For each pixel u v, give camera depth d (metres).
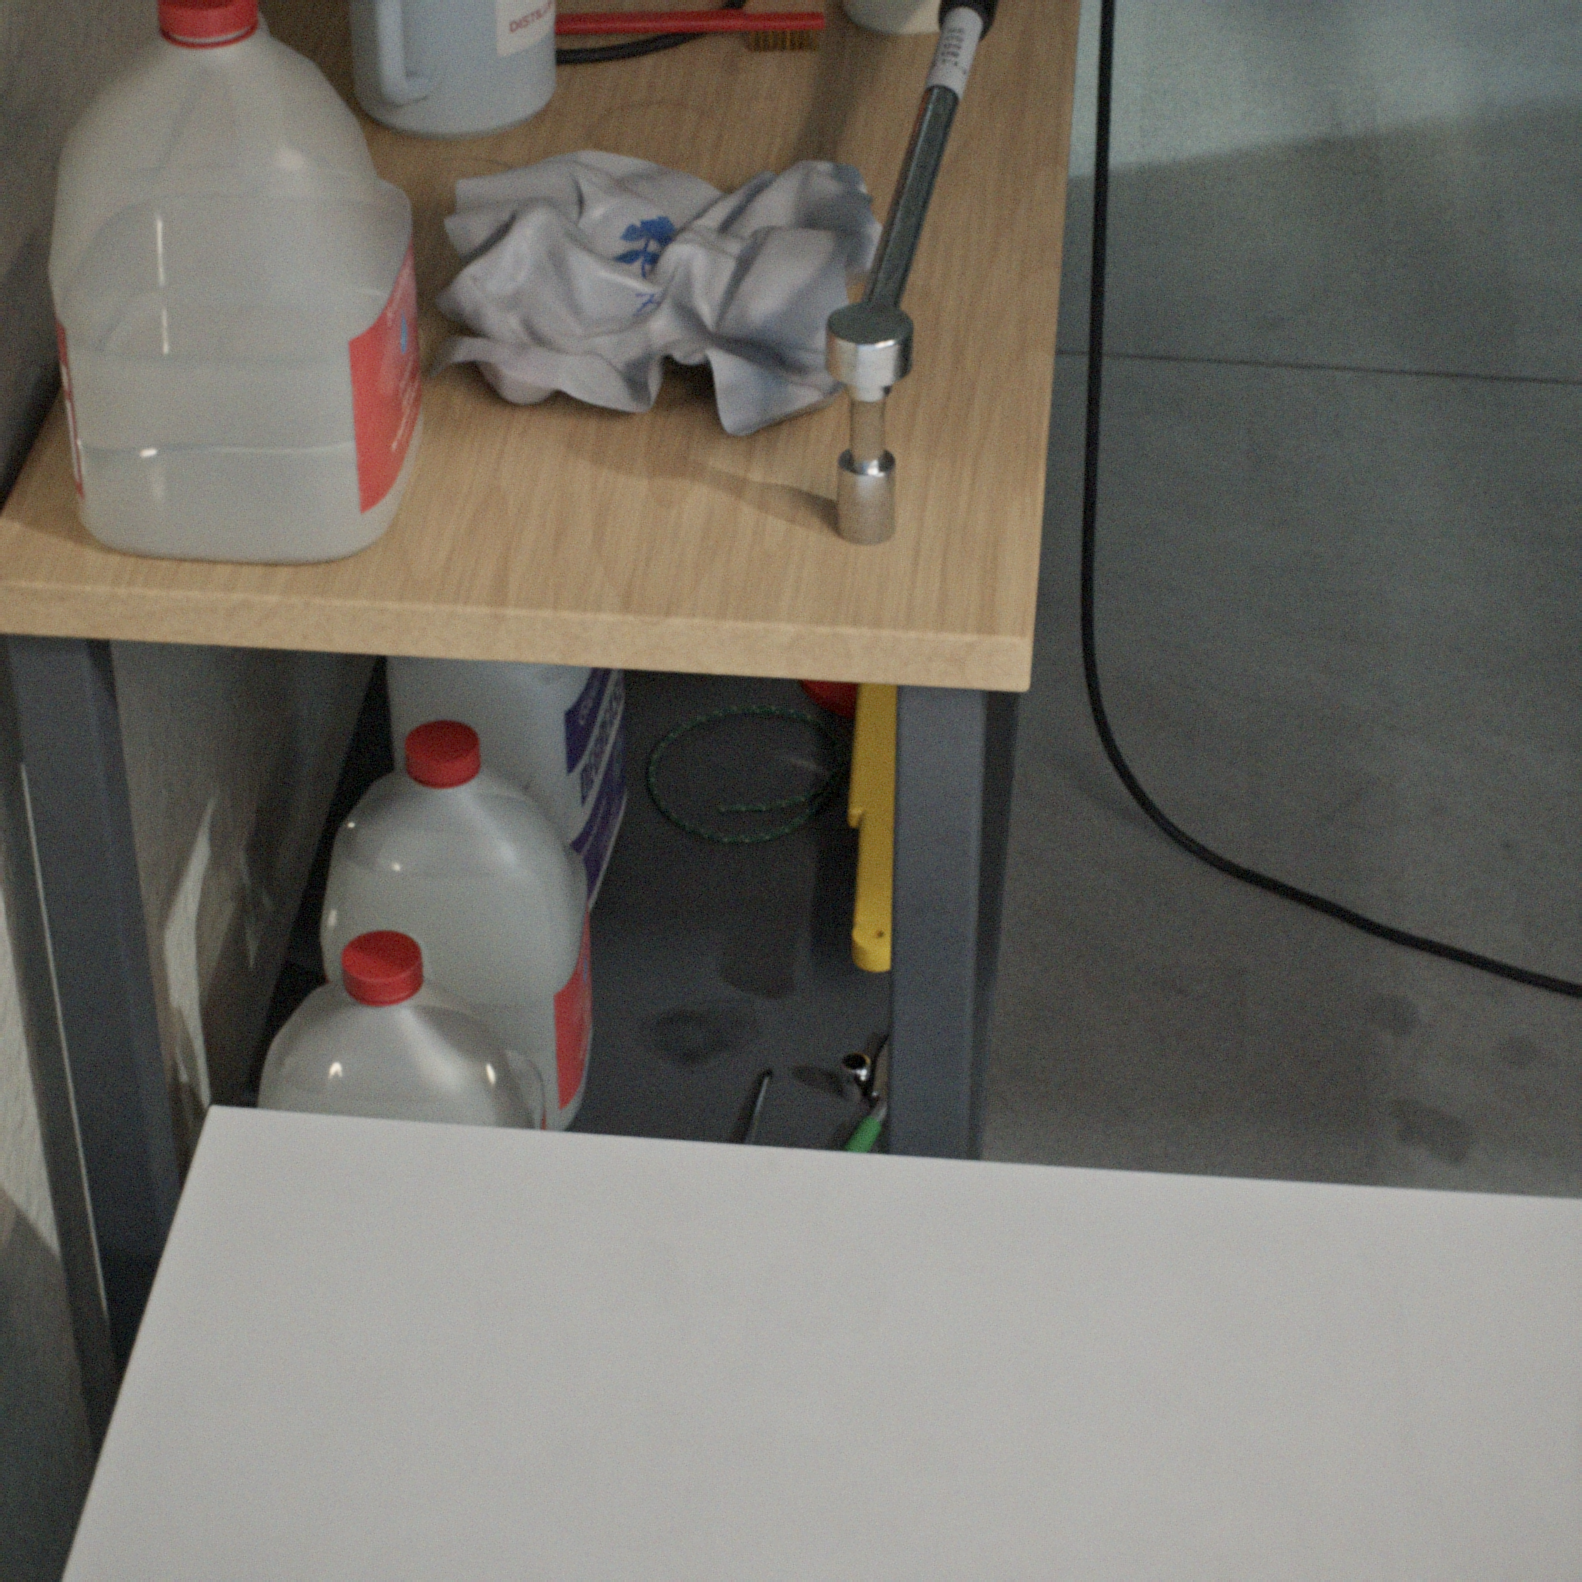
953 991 1.860
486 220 1.910
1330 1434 1.604
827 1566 1.547
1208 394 3.596
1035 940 2.962
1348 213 3.875
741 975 2.464
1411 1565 1.546
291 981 2.458
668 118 2.115
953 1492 1.579
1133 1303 1.666
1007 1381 1.629
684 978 2.462
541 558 1.771
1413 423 3.558
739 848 2.568
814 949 2.485
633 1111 2.362
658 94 2.138
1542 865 3.036
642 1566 1.546
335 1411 1.614
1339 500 3.453
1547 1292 1.670
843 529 1.780
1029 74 2.160
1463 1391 1.623
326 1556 1.549
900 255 1.778
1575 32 4.216
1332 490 3.466
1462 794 3.109
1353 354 3.656
